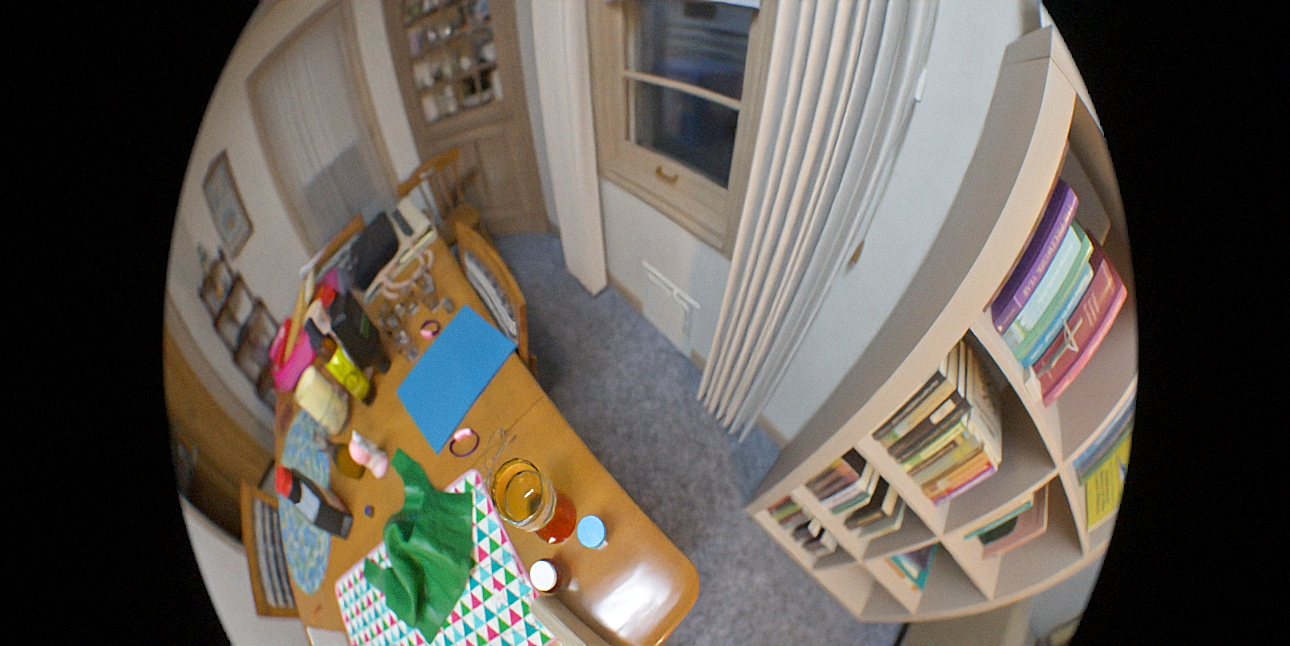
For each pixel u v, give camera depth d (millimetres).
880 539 665
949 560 545
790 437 1255
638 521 506
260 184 518
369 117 1089
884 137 370
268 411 864
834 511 773
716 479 1264
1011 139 127
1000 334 233
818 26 337
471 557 443
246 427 580
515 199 1939
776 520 1113
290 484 265
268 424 824
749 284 874
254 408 696
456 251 2078
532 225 2114
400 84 1124
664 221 1195
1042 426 156
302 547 325
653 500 1217
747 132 709
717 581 1037
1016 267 197
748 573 1047
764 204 661
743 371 1144
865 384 554
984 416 326
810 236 617
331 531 346
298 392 402
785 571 1038
